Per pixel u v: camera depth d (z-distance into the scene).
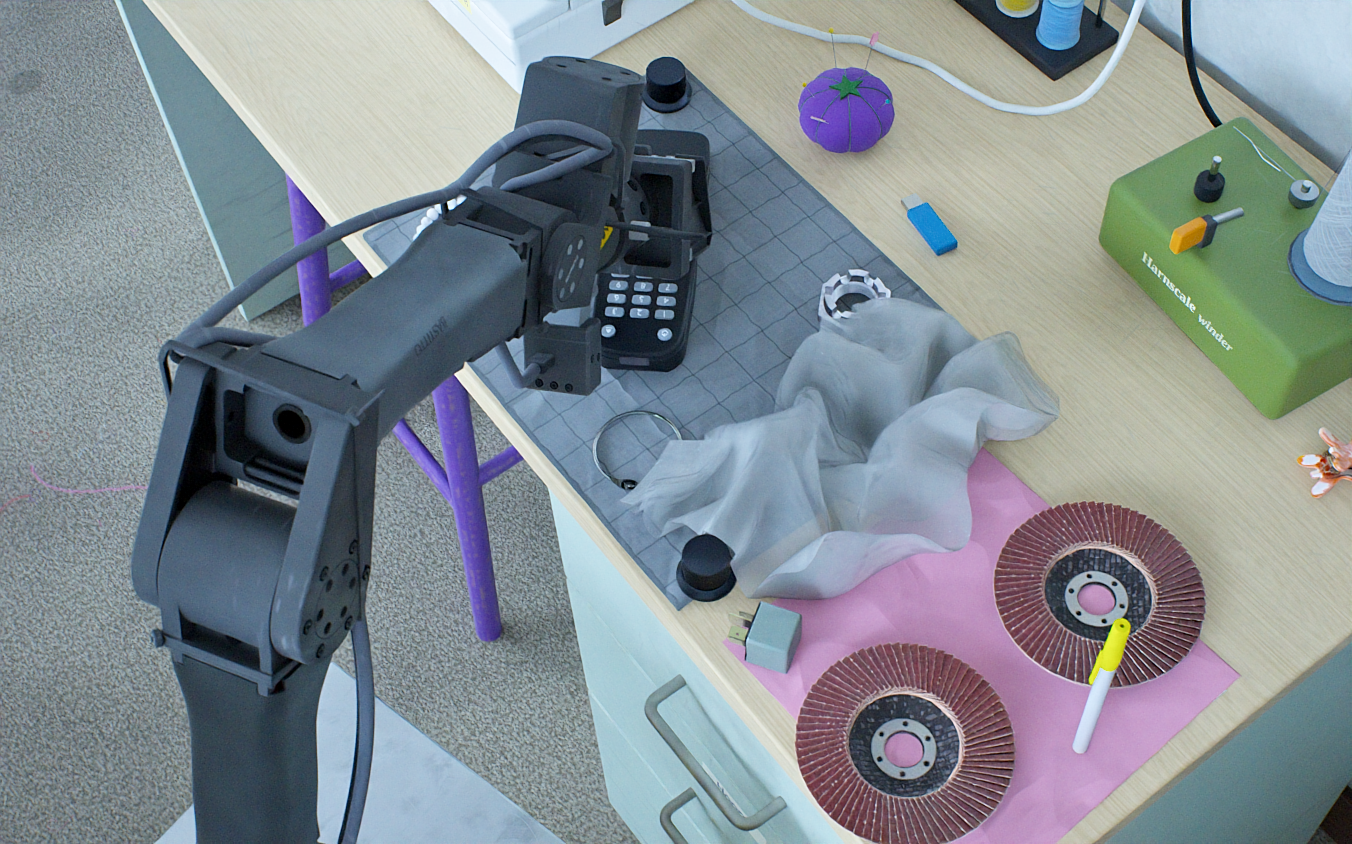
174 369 2.118
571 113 0.970
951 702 1.002
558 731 1.833
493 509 1.989
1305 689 1.125
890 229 1.218
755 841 1.266
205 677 0.788
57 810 1.806
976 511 1.087
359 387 0.769
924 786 0.981
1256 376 1.093
